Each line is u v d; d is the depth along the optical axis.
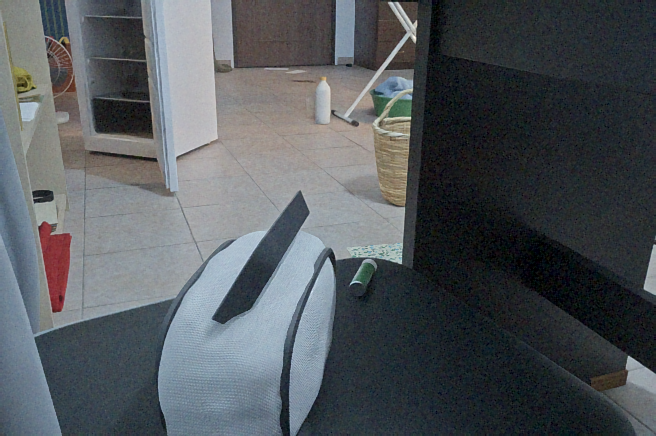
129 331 0.463
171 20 2.429
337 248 1.753
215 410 0.299
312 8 5.647
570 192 0.946
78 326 0.474
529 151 0.890
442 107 0.813
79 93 2.588
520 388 0.405
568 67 0.562
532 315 1.010
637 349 0.798
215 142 2.919
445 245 0.895
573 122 0.900
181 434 0.316
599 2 0.519
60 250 1.545
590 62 0.537
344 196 2.190
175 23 2.458
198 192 2.210
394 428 0.365
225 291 0.328
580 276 0.882
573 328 1.057
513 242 0.940
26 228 0.478
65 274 1.422
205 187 2.266
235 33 5.477
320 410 0.379
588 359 1.101
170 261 1.654
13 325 0.128
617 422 0.384
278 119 3.445
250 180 2.355
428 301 0.518
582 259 0.890
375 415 0.376
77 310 1.399
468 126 0.838
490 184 0.885
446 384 0.406
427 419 0.373
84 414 0.373
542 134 0.887
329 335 0.393
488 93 0.831
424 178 0.842
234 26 5.453
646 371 1.205
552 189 0.931
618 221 1.005
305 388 0.335
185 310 0.316
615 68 0.511
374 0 5.369
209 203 2.100
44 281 1.186
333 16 5.740
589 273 0.865
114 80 2.724
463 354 0.441
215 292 0.327
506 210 0.913
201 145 2.777
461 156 0.851
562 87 0.871
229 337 0.304
